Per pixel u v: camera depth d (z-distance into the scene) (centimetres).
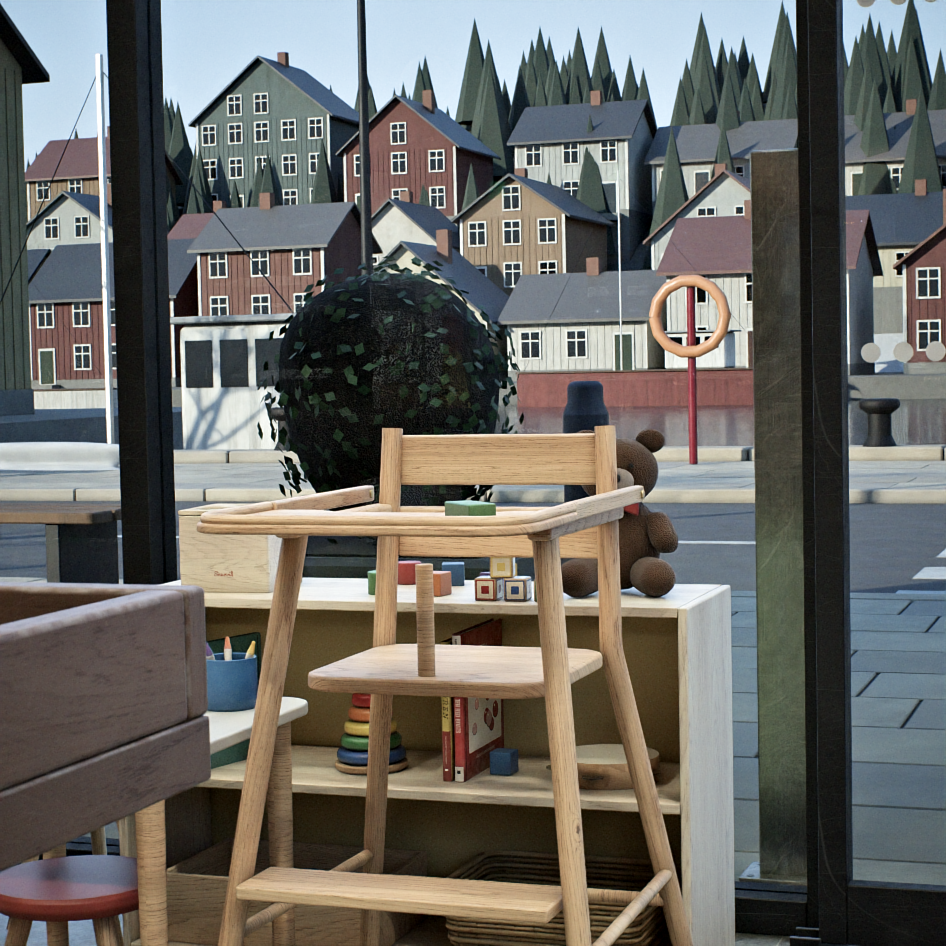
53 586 124.5
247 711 268.7
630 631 307.9
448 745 295.8
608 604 263.8
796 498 351.9
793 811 355.3
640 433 294.4
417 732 321.0
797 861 355.6
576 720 311.8
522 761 310.1
